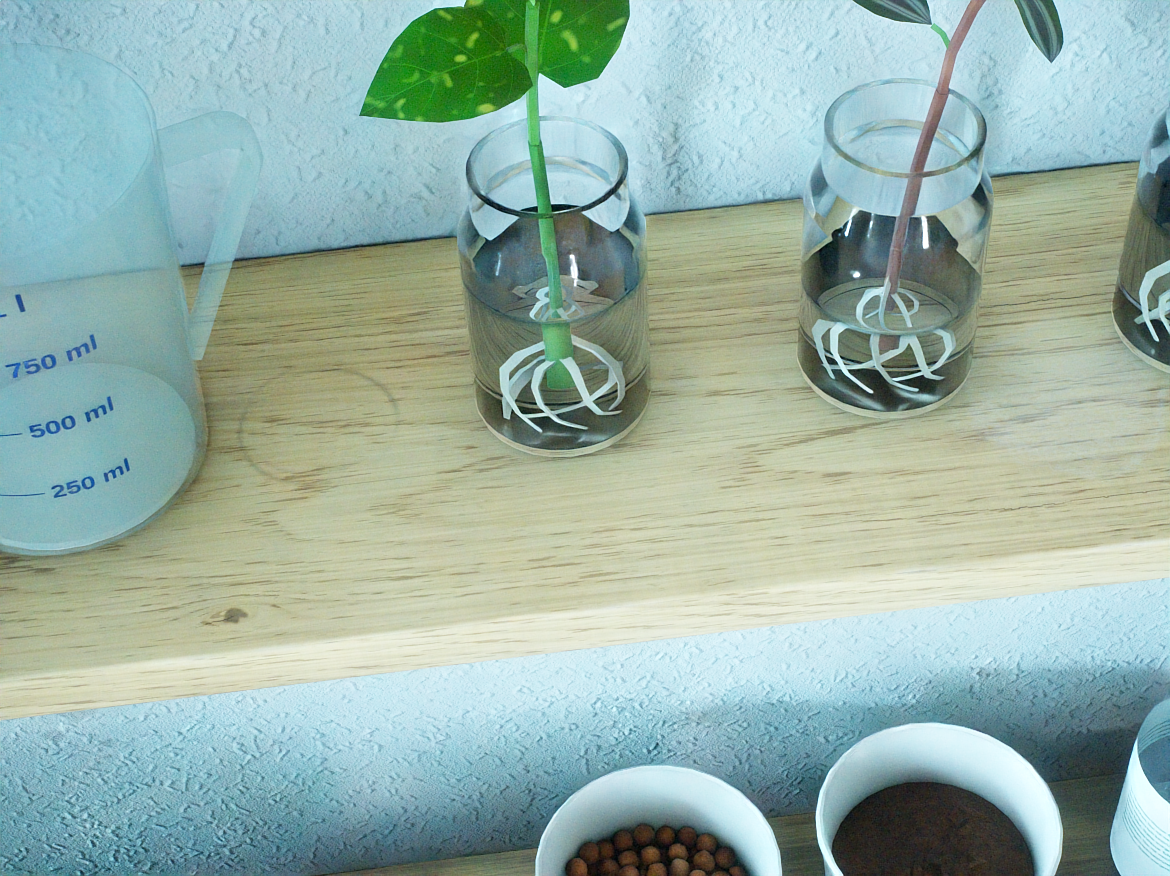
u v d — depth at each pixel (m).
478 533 0.700
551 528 0.700
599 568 0.687
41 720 1.006
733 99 0.779
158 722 1.018
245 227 0.795
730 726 1.083
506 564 0.690
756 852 1.005
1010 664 1.073
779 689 1.064
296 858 1.123
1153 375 0.740
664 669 1.038
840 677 1.063
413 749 1.062
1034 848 1.016
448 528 0.702
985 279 0.779
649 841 1.036
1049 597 1.034
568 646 0.688
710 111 0.782
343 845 1.120
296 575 0.690
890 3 0.637
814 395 0.740
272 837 1.106
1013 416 0.729
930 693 1.083
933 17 0.762
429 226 0.806
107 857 1.100
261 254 0.806
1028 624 1.049
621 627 0.684
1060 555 0.685
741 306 0.774
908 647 1.051
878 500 0.703
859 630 1.035
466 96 0.582
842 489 0.708
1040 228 0.798
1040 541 0.688
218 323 0.779
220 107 0.752
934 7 0.759
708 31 0.754
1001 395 0.736
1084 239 0.793
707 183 0.808
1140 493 0.701
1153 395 0.733
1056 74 0.789
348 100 0.757
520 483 0.716
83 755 1.031
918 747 1.036
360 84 0.752
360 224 0.801
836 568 0.683
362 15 0.731
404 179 0.787
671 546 0.693
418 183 0.790
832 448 0.721
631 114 0.778
